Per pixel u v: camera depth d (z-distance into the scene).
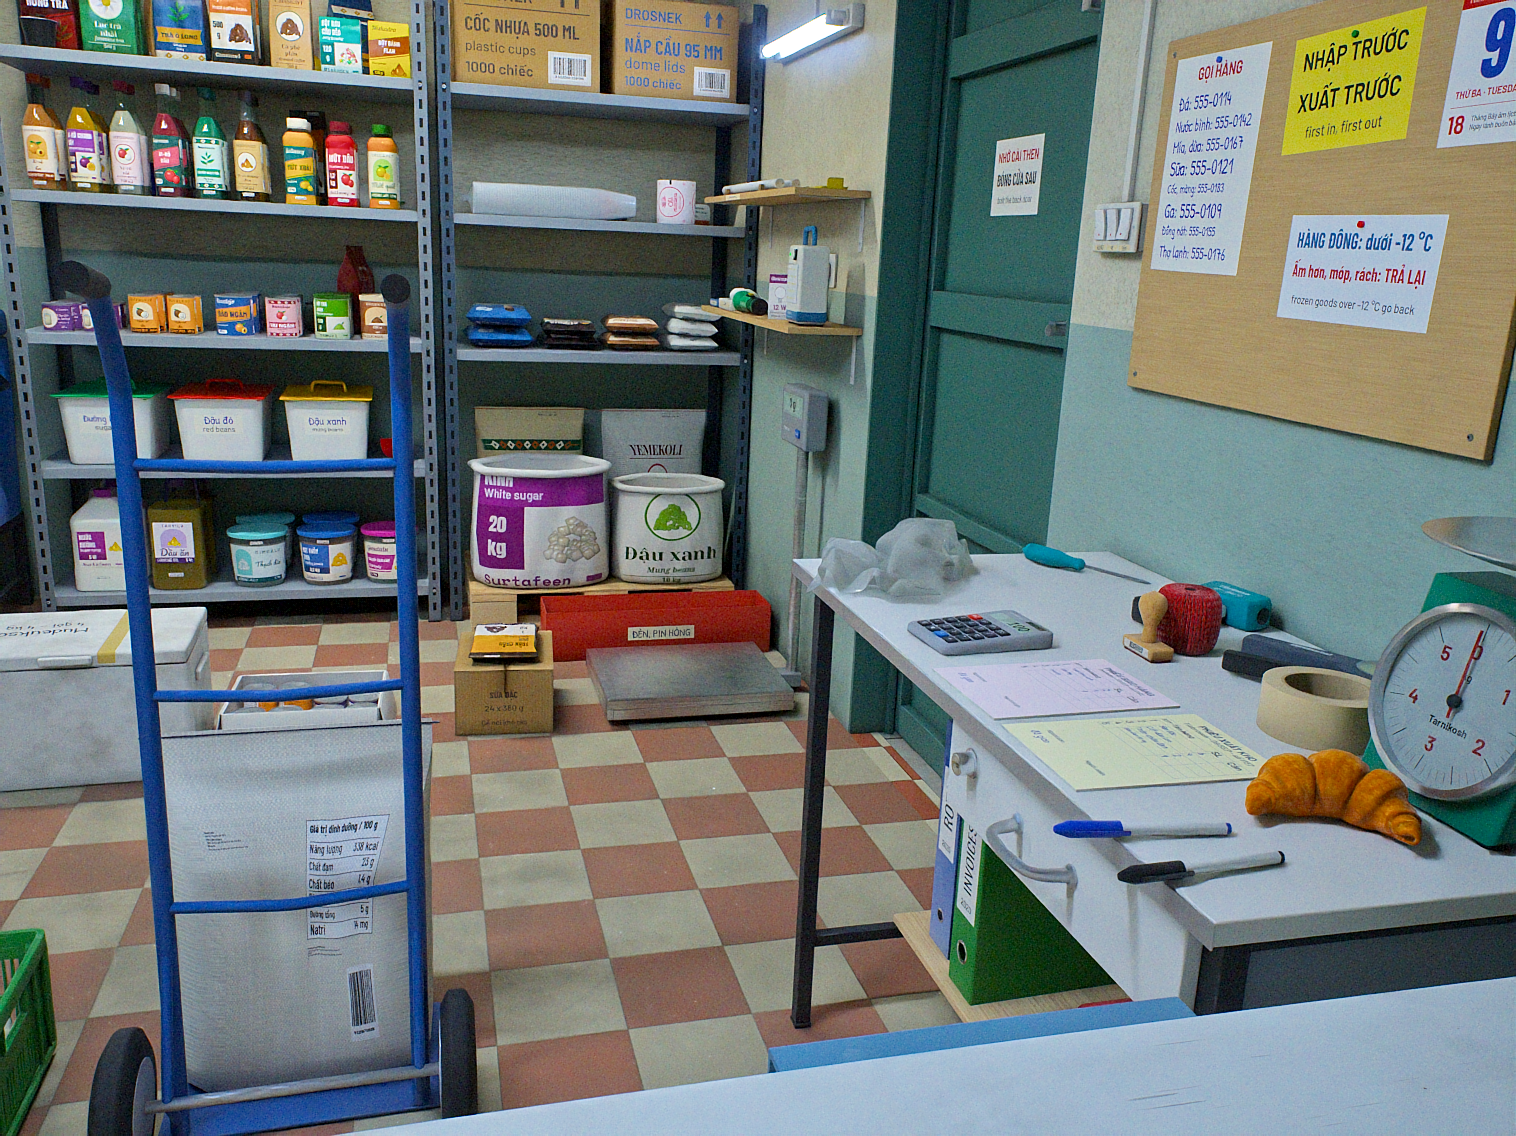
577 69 3.658
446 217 3.629
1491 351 1.233
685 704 3.159
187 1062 1.743
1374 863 0.951
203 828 1.675
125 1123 1.506
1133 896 0.974
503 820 2.615
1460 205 1.265
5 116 3.675
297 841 1.706
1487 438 1.241
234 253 3.920
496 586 3.865
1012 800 1.172
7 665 2.592
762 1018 1.982
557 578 3.869
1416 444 1.326
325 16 3.818
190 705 2.725
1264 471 1.581
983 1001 1.752
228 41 3.427
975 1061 0.553
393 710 3.050
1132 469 1.872
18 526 3.867
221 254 3.911
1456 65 1.267
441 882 2.356
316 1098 1.751
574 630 3.596
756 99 3.772
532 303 4.191
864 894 2.377
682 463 4.235
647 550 3.948
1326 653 1.366
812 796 1.861
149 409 3.622
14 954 1.792
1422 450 1.334
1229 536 1.652
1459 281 1.268
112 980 2.018
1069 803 1.039
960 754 1.245
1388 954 0.966
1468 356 1.259
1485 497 1.258
